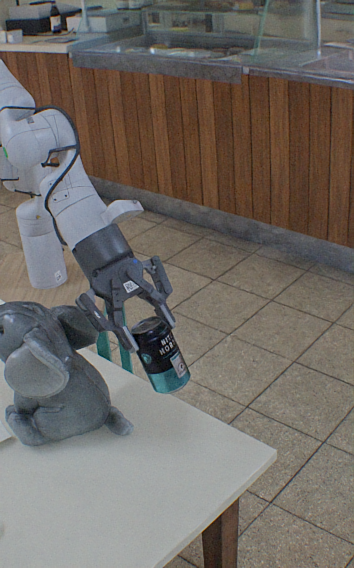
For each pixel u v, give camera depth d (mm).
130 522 819
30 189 1380
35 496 869
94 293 863
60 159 906
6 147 862
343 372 2192
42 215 1406
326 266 2845
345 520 1629
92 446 954
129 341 861
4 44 3699
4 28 4174
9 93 897
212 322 2533
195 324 2530
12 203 3784
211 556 1029
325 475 1786
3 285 1530
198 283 2802
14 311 903
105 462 922
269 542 1597
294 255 2955
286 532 1620
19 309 906
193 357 2345
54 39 3577
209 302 2662
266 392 2141
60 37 3598
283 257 2947
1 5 4087
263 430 1981
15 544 792
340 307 2549
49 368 888
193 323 2537
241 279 2804
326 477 1778
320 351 2310
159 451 935
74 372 924
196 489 863
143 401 1038
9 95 896
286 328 2456
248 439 942
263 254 2986
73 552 778
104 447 950
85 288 1488
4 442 971
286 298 2642
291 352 2321
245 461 902
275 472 1820
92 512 839
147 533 801
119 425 960
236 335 2445
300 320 2494
